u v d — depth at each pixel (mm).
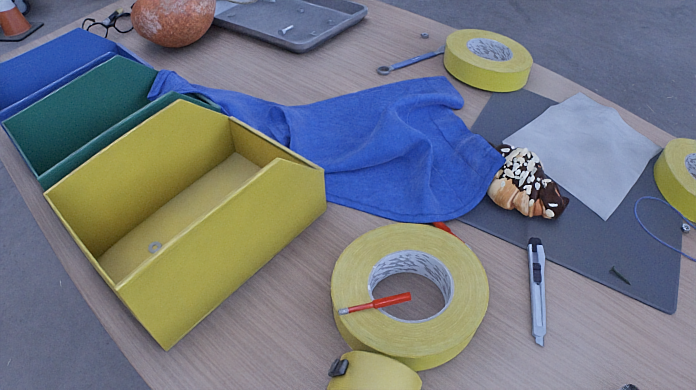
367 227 520
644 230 504
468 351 417
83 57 685
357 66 742
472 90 697
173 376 399
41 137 529
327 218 529
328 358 416
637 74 2343
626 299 443
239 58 769
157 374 399
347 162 563
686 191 501
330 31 777
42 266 1470
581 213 525
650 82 2291
